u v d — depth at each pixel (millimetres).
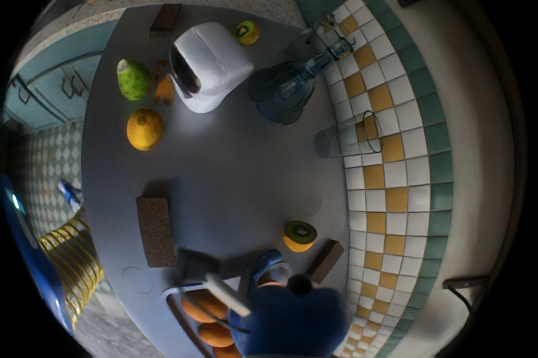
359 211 332
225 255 224
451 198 145
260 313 73
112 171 169
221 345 141
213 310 161
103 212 151
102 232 143
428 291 126
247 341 58
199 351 126
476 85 80
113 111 177
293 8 412
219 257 220
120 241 155
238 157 260
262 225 260
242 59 163
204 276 81
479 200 88
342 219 347
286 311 74
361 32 270
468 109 110
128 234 165
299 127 324
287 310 74
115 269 137
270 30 339
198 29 142
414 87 202
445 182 162
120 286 131
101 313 349
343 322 63
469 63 79
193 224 213
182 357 116
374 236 289
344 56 327
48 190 409
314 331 59
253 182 264
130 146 187
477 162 100
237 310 79
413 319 115
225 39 156
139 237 172
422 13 126
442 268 124
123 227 163
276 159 289
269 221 266
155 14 214
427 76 171
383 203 278
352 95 330
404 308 159
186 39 135
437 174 176
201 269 80
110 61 172
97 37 223
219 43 151
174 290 154
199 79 148
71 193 439
